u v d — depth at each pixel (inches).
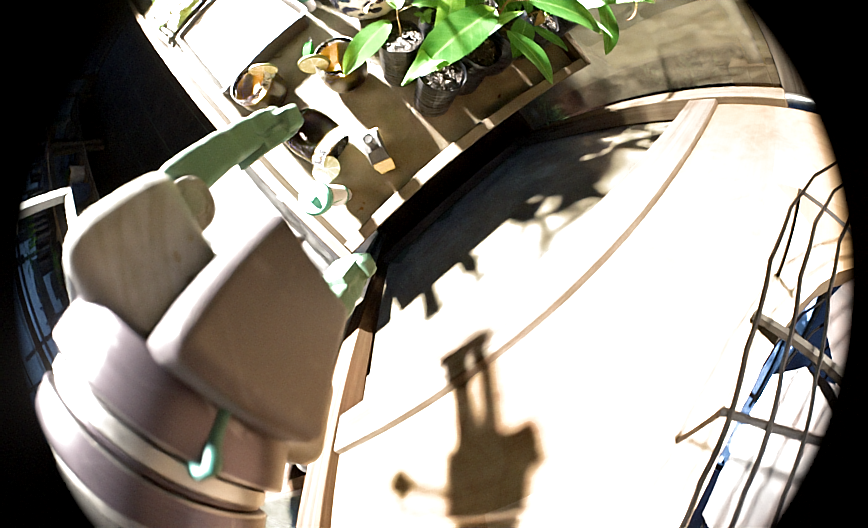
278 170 15.12
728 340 2.57
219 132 2.03
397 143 15.72
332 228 17.23
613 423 4.04
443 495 5.52
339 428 11.60
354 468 8.88
